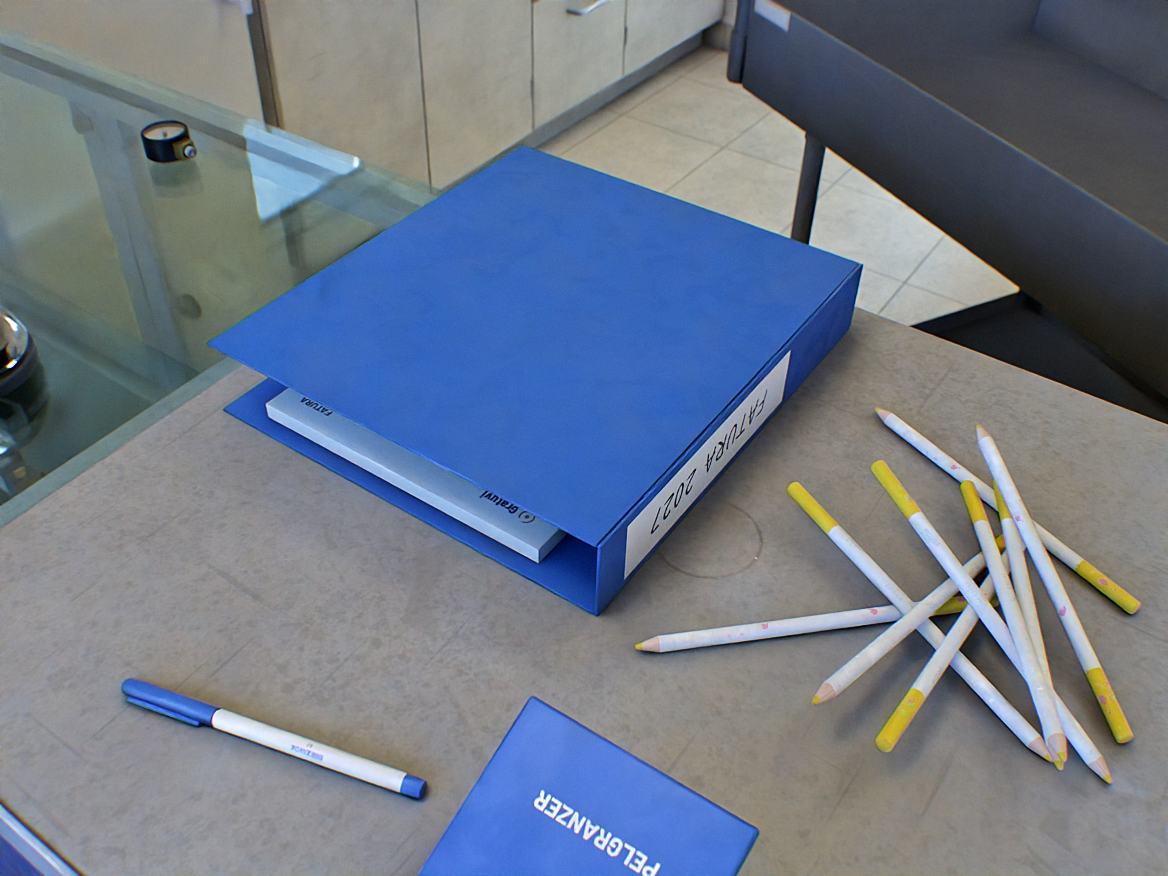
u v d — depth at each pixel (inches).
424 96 95.47
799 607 23.31
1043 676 20.44
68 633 22.37
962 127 51.13
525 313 27.34
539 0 103.57
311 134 86.05
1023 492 26.03
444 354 26.05
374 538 24.54
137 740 20.55
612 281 28.47
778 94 63.38
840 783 20.20
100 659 21.91
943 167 53.07
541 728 17.82
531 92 108.44
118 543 24.25
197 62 73.41
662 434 24.09
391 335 26.57
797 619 22.65
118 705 21.12
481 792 17.54
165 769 20.11
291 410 26.87
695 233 30.30
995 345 78.98
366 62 87.88
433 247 29.51
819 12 65.69
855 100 57.44
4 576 23.46
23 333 28.36
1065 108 65.47
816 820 19.64
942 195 53.72
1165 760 20.62
